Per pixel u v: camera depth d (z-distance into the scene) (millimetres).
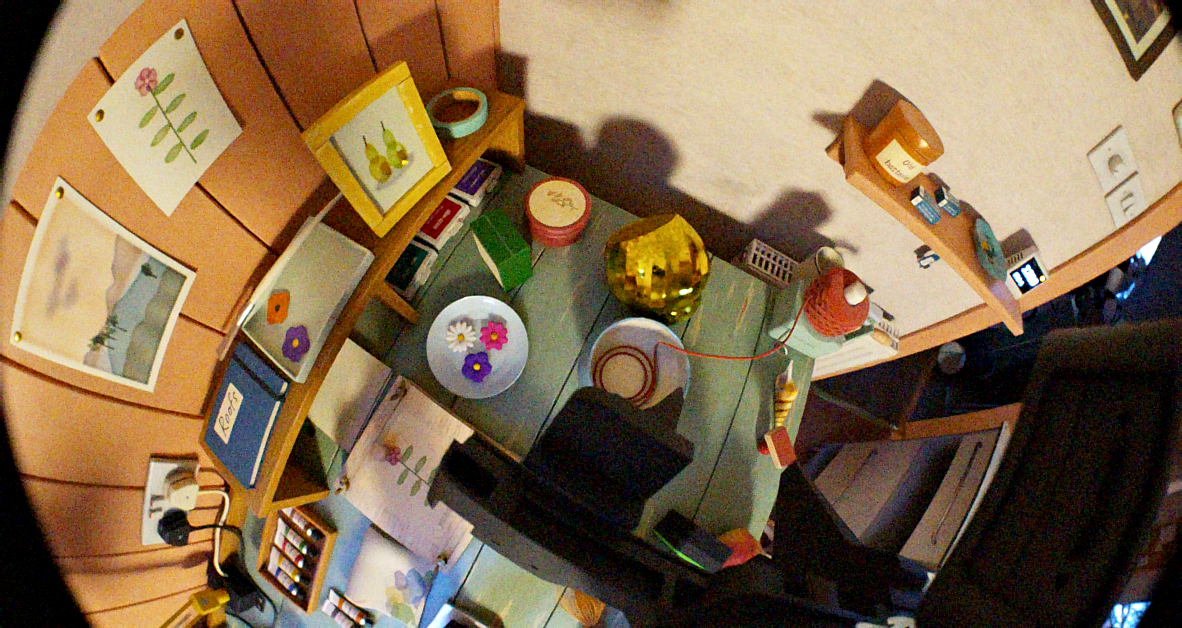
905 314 648
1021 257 313
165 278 149
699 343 513
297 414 247
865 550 77
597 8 412
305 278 293
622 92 537
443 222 495
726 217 693
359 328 432
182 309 179
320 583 269
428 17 342
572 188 513
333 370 395
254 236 264
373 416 363
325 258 305
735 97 458
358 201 277
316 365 269
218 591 154
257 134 212
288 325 272
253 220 251
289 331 268
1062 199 226
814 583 50
